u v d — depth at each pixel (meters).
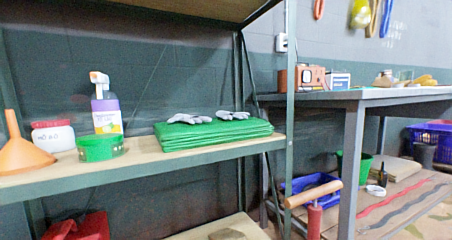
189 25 0.874
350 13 1.369
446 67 2.291
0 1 0.602
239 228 0.989
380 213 0.944
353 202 0.647
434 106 1.086
